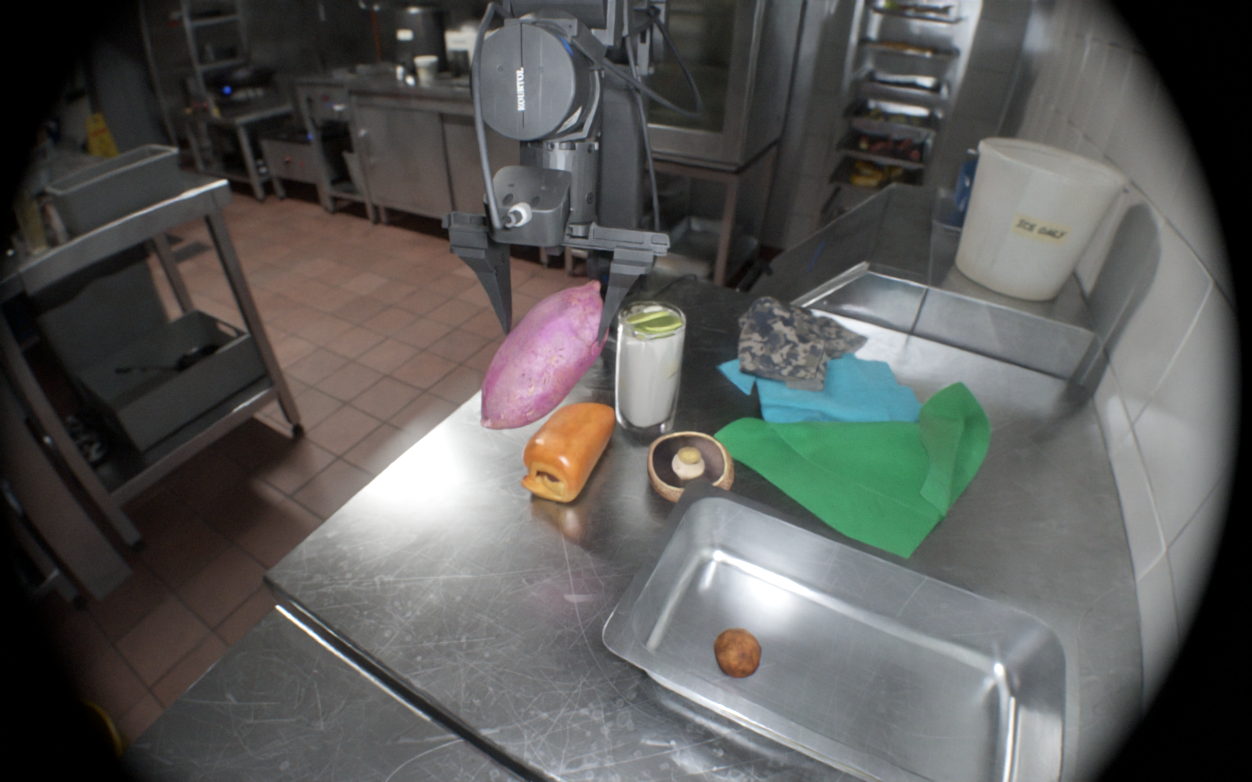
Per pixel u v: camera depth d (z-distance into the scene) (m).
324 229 3.354
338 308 2.560
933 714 0.376
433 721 0.376
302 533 1.526
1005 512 0.536
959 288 0.769
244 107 3.723
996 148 0.780
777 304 0.788
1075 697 0.320
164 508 1.566
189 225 3.467
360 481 1.695
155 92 5.111
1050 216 0.664
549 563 0.487
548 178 0.325
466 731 0.378
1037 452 0.608
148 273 1.721
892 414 0.649
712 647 0.424
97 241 1.105
